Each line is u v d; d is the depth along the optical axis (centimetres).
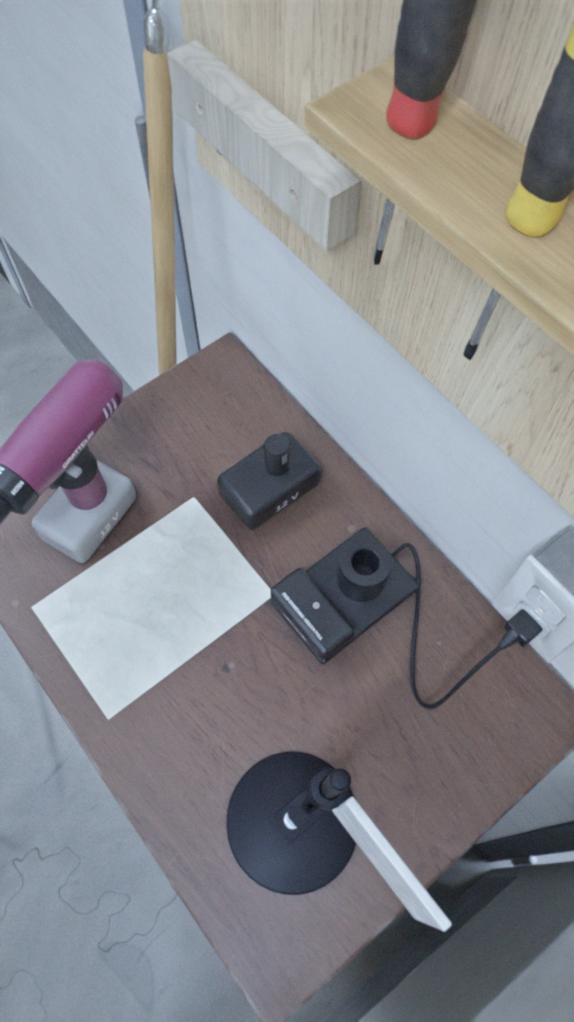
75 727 76.9
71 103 98.8
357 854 71.9
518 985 78.2
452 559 85.0
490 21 39.1
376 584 77.1
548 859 152.1
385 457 83.8
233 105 58.8
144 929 146.9
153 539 85.7
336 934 69.1
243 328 95.5
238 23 56.4
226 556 84.8
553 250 38.6
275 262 78.3
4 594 83.0
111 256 123.1
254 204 70.1
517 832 125.2
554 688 78.6
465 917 126.3
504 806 73.7
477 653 80.1
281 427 92.1
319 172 55.7
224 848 72.1
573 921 83.5
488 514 72.8
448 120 42.8
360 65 48.6
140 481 88.9
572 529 62.5
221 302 96.4
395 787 74.4
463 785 74.5
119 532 86.2
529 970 79.8
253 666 79.6
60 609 82.2
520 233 39.1
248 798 73.3
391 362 71.0
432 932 135.7
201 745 76.1
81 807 156.3
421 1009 96.9
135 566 84.3
